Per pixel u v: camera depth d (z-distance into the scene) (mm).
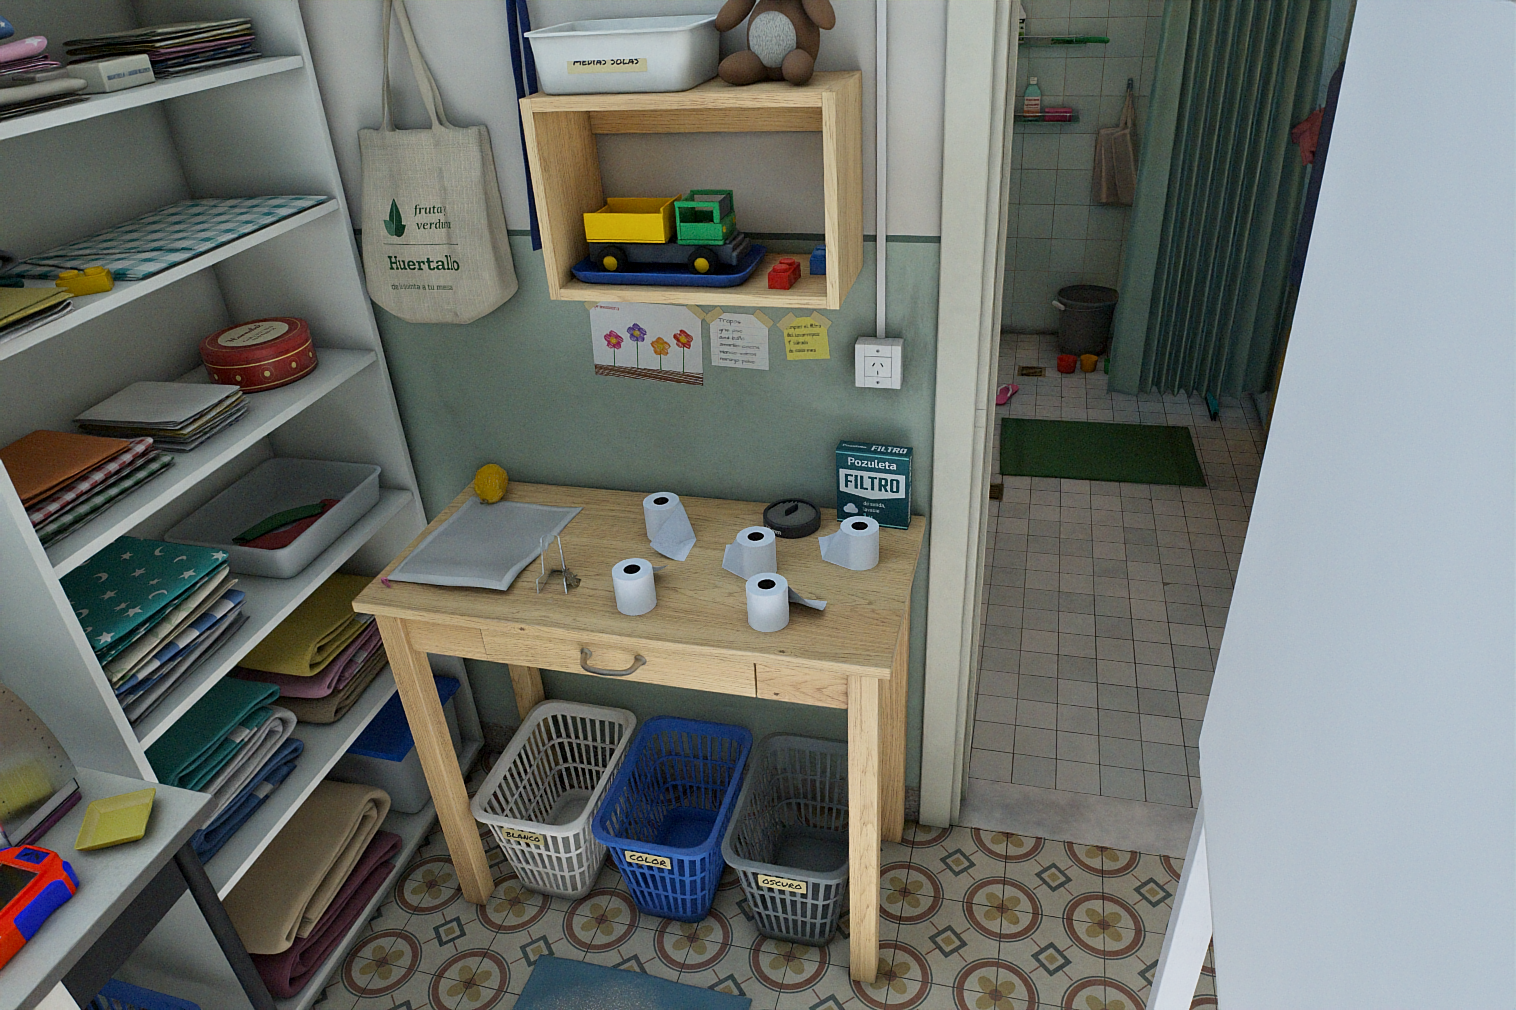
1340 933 631
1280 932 770
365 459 2064
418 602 1687
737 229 1660
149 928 1276
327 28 1660
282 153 1750
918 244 1597
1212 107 3305
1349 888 625
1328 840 680
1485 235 519
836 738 2186
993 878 2098
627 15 1529
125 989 1515
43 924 1148
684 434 1890
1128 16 3959
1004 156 1568
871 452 1741
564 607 1652
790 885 1835
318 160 1740
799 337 1730
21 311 1212
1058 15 4023
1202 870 1274
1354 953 600
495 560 1787
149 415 1587
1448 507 536
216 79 1477
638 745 2128
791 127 1539
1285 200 3380
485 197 1695
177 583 1545
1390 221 685
